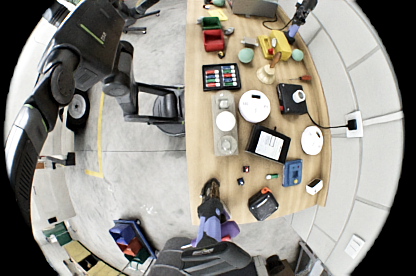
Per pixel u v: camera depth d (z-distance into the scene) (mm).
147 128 1446
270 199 368
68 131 1128
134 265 1346
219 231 179
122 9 297
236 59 468
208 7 494
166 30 1544
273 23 461
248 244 1210
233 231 258
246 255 103
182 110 1151
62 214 647
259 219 366
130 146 1459
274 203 364
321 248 222
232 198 435
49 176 656
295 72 436
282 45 375
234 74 445
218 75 452
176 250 1027
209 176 450
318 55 325
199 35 495
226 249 101
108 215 1453
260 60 457
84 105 1478
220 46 445
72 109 1214
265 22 466
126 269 1357
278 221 1195
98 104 1590
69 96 148
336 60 228
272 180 422
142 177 1416
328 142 351
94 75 241
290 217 614
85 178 1551
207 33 458
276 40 383
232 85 449
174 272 688
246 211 424
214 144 424
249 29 472
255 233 1217
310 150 376
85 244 1542
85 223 1533
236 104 456
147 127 1447
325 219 292
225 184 441
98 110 1580
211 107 465
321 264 435
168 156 1395
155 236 1348
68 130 1128
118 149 1480
